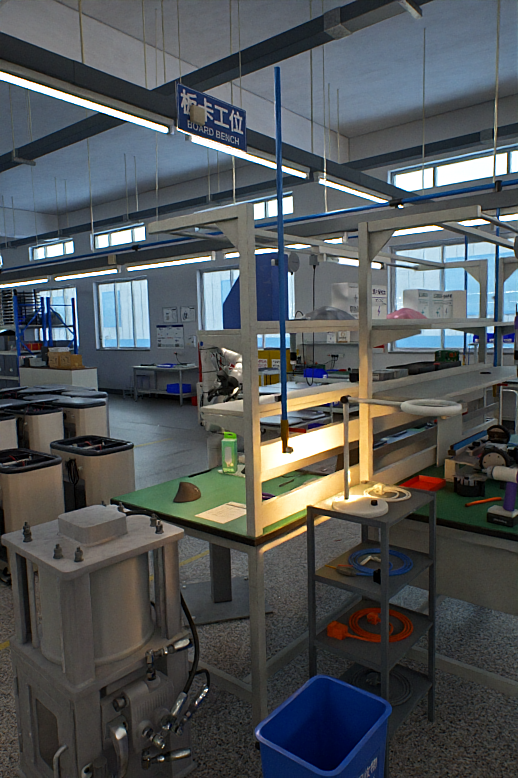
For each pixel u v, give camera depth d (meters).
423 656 2.246
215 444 3.011
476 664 2.500
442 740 2.051
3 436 5.508
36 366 10.291
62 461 4.043
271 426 5.519
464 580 2.155
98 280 13.501
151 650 1.766
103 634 1.725
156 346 12.410
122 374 13.274
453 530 2.116
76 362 9.466
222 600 3.099
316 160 4.255
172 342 12.052
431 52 6.210
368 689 2.098
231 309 2.090
